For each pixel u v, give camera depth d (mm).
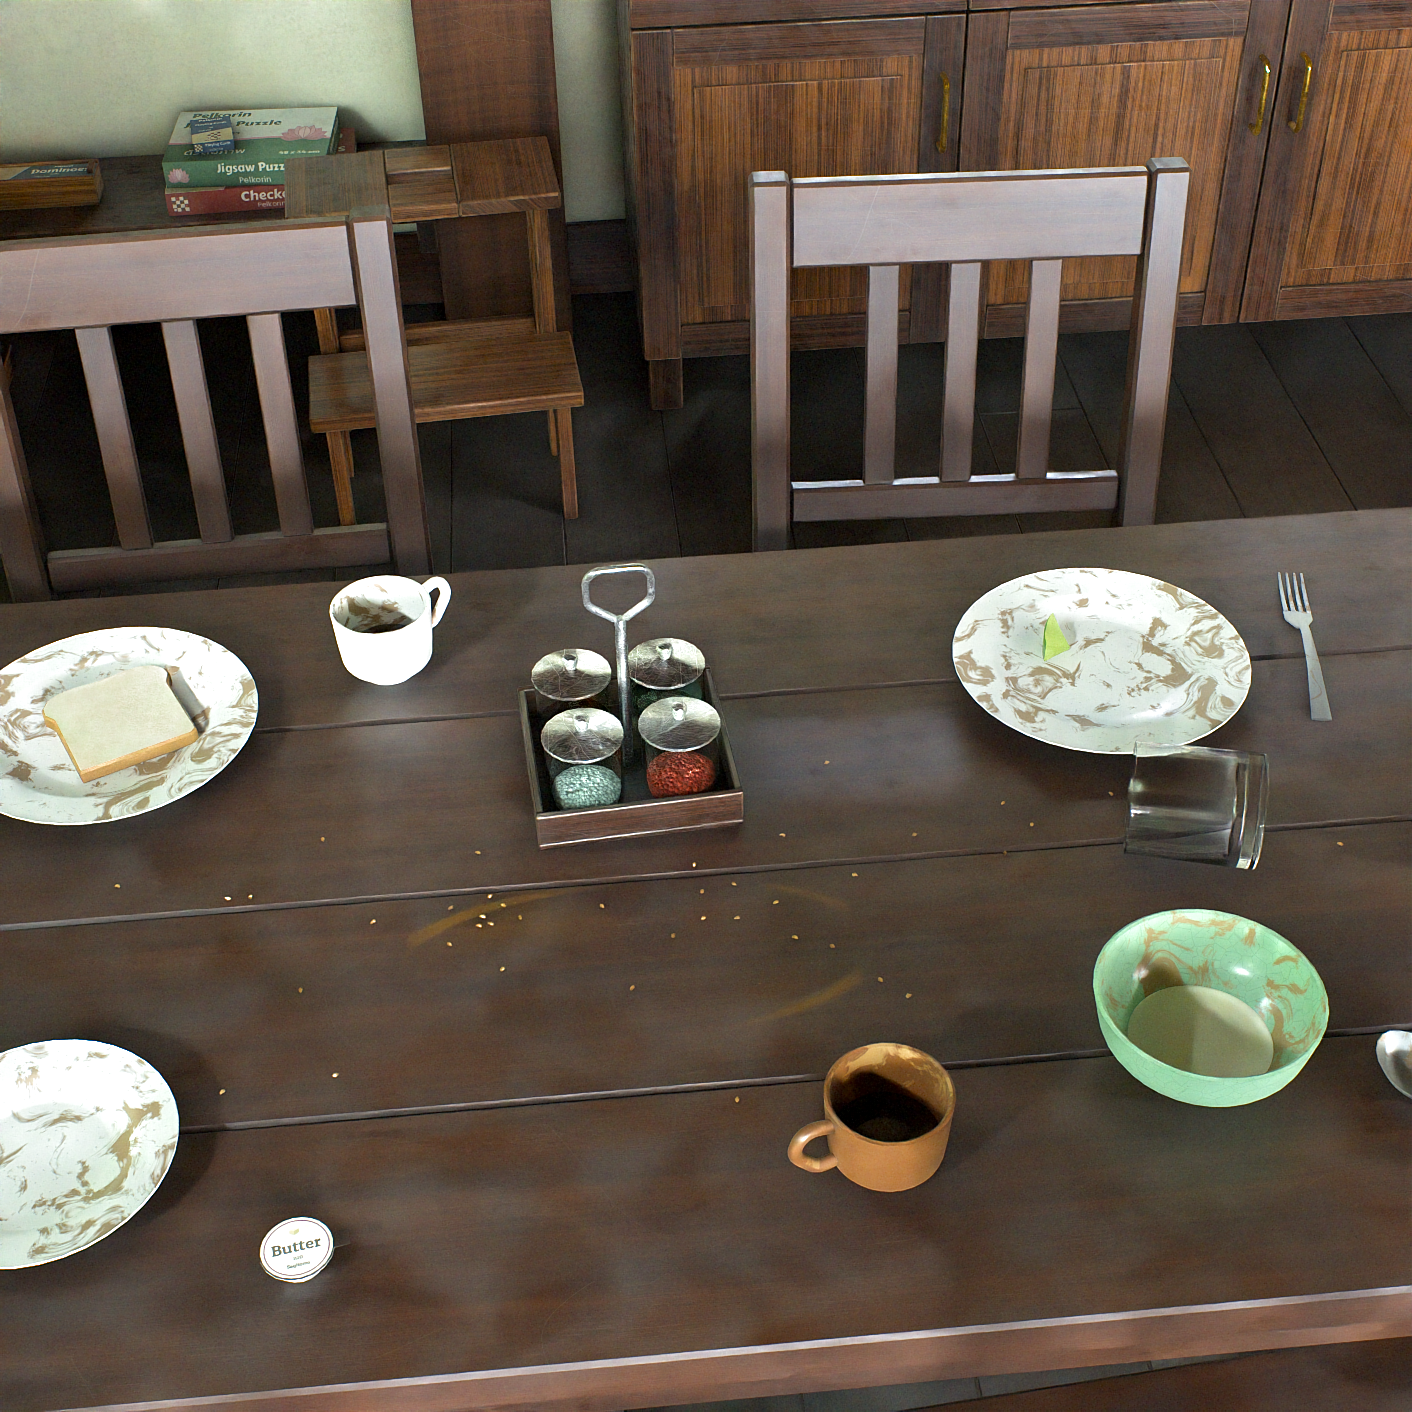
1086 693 1646
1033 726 1600
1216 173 3183
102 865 1530
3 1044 1398
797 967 1439
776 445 2083
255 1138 1333
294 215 2952
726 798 1530
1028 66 3043
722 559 1813
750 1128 1332
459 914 1484
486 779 1596
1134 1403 1494
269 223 1904
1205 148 3149
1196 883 1495
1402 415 3340
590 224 3609
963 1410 1493
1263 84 3051
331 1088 1363
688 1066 1372
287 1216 1285
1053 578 1747
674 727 1521
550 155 3091
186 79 3389
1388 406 3362
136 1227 1281
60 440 3355
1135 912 1474
